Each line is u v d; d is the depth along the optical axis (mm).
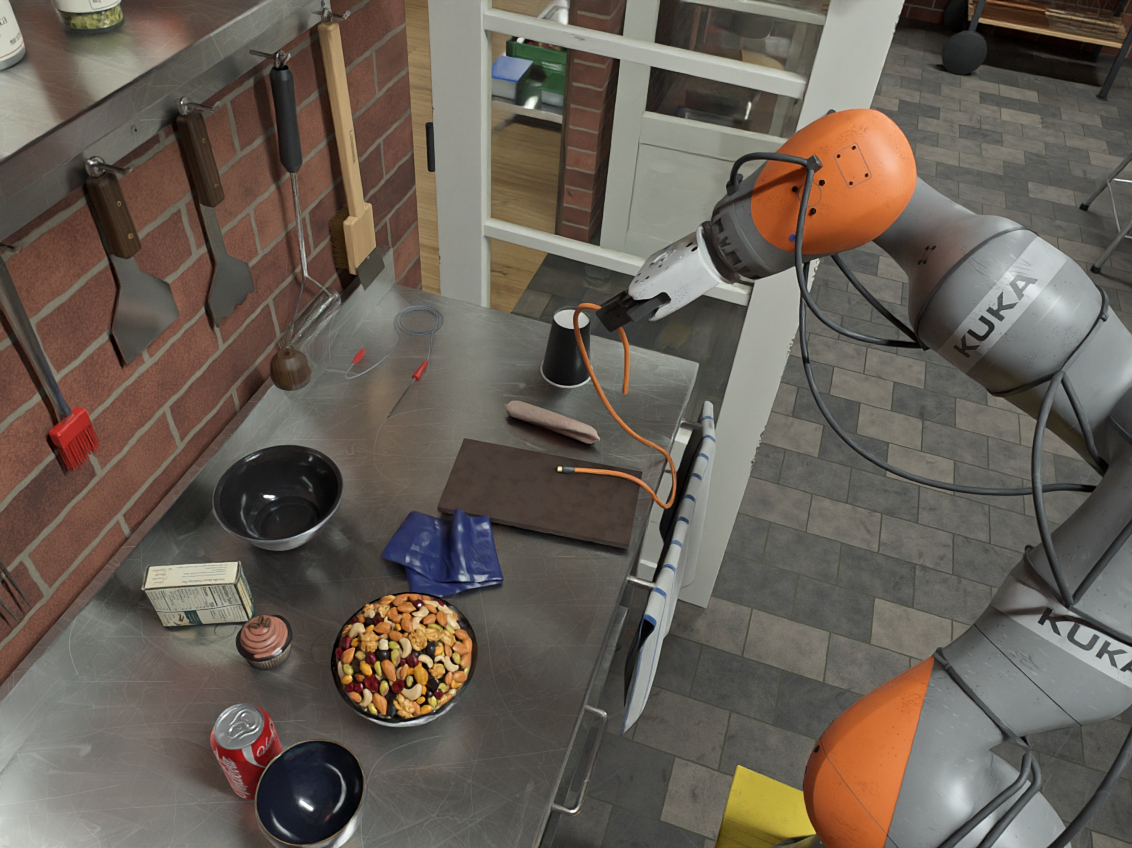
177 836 934
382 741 1022
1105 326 780
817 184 822
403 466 1321
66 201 889
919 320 831
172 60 669
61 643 1007
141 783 970
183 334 1130
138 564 1107
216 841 934
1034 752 2030
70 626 1014
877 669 2154
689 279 945
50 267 892
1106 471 767
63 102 608
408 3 4915
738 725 2027
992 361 793
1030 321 763
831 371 2934
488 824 965
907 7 5253
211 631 1106
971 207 3757
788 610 2257
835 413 2791
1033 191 3892
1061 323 758
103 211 912
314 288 1425
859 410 2808
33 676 976
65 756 985
